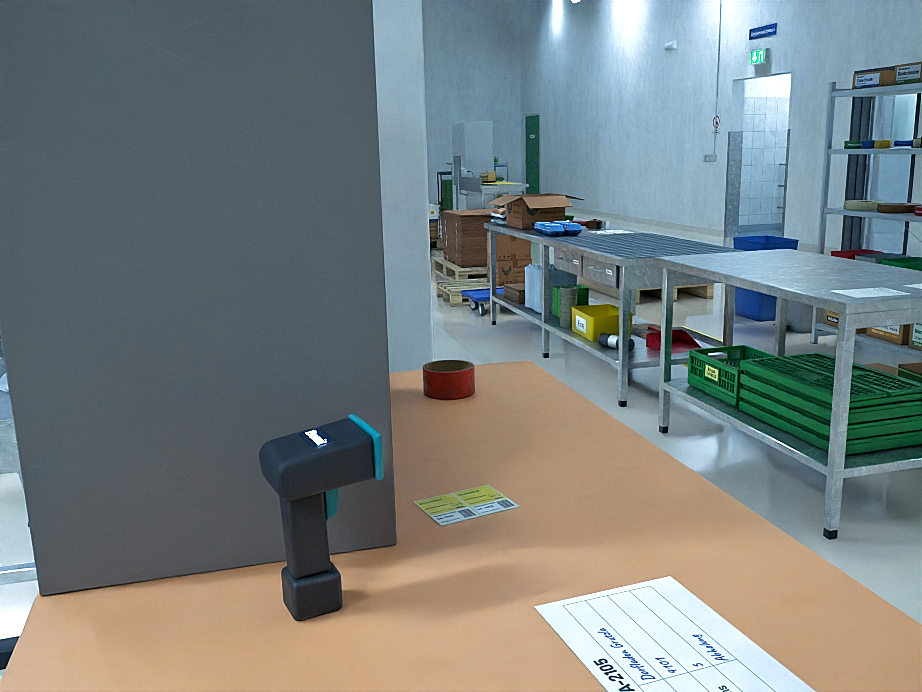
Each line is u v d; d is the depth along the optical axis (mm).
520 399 1435
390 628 759
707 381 3801
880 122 5585
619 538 920
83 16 731
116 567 840
